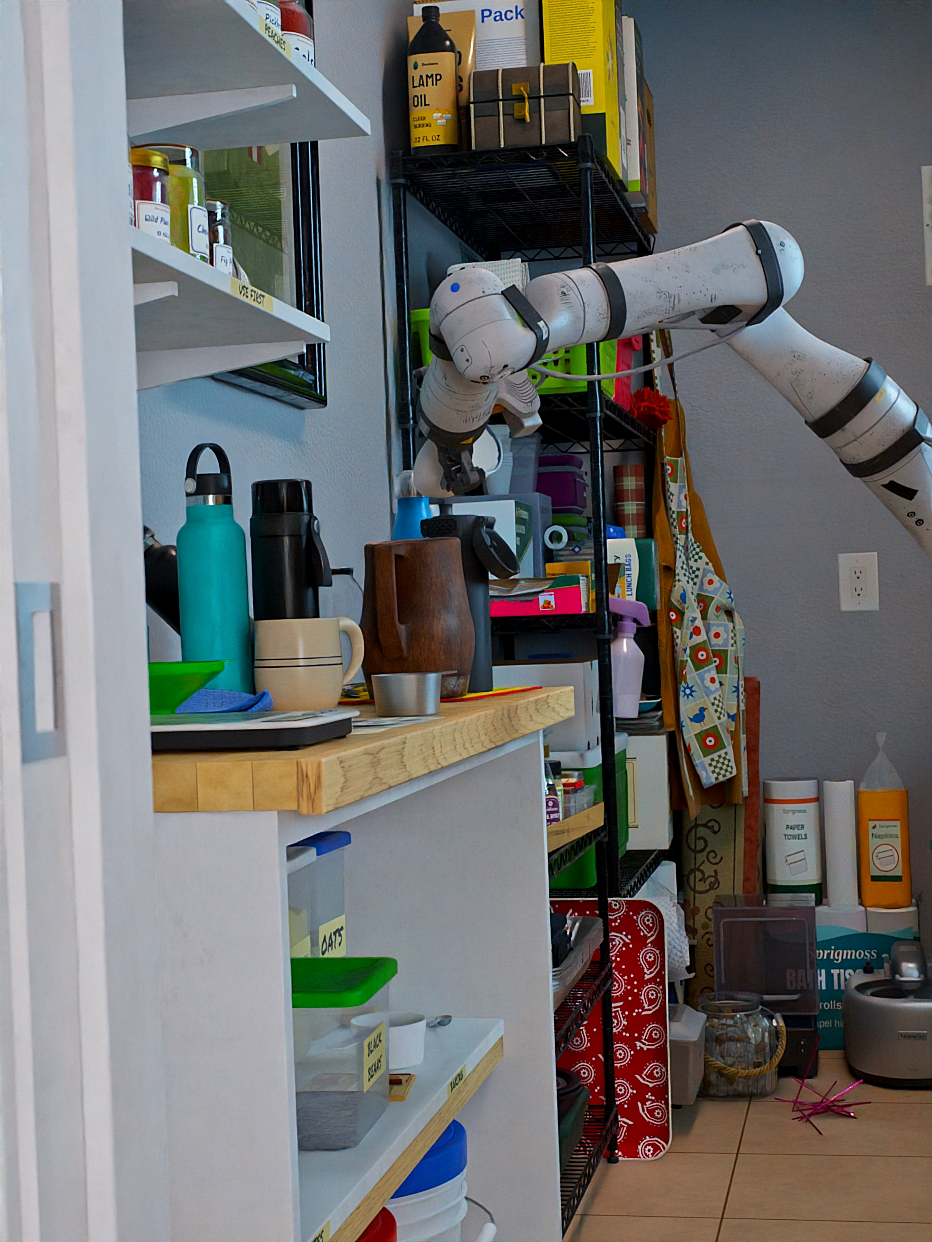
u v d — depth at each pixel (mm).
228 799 1349
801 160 4520
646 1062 3522
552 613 3562
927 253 4461
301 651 1927
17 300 662
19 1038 652
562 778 3257
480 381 1803
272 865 1365
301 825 1424
